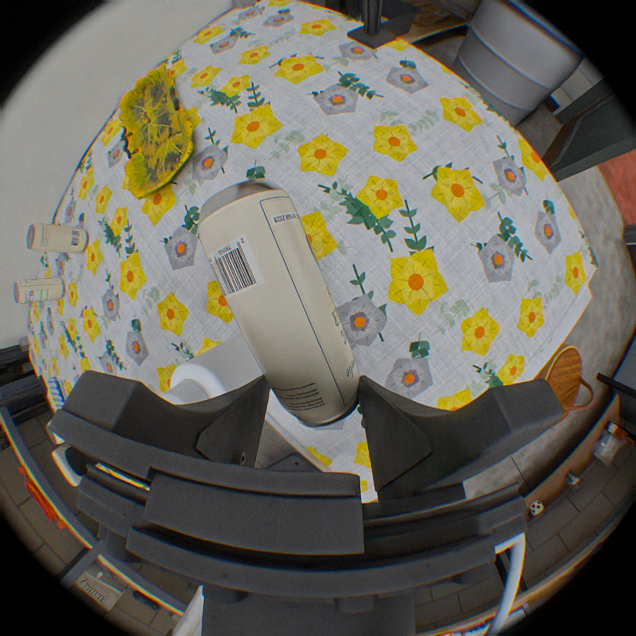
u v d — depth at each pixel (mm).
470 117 218
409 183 248
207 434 60
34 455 504
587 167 352
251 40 237
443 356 268
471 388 267
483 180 231
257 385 115
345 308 278
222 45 243
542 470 953
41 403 734
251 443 103
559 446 916
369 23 179
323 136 254
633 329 698
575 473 721
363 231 264
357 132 247
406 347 273
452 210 244
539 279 234
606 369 796
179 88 266
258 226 94
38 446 561
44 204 296
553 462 933
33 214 280
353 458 302
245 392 99
